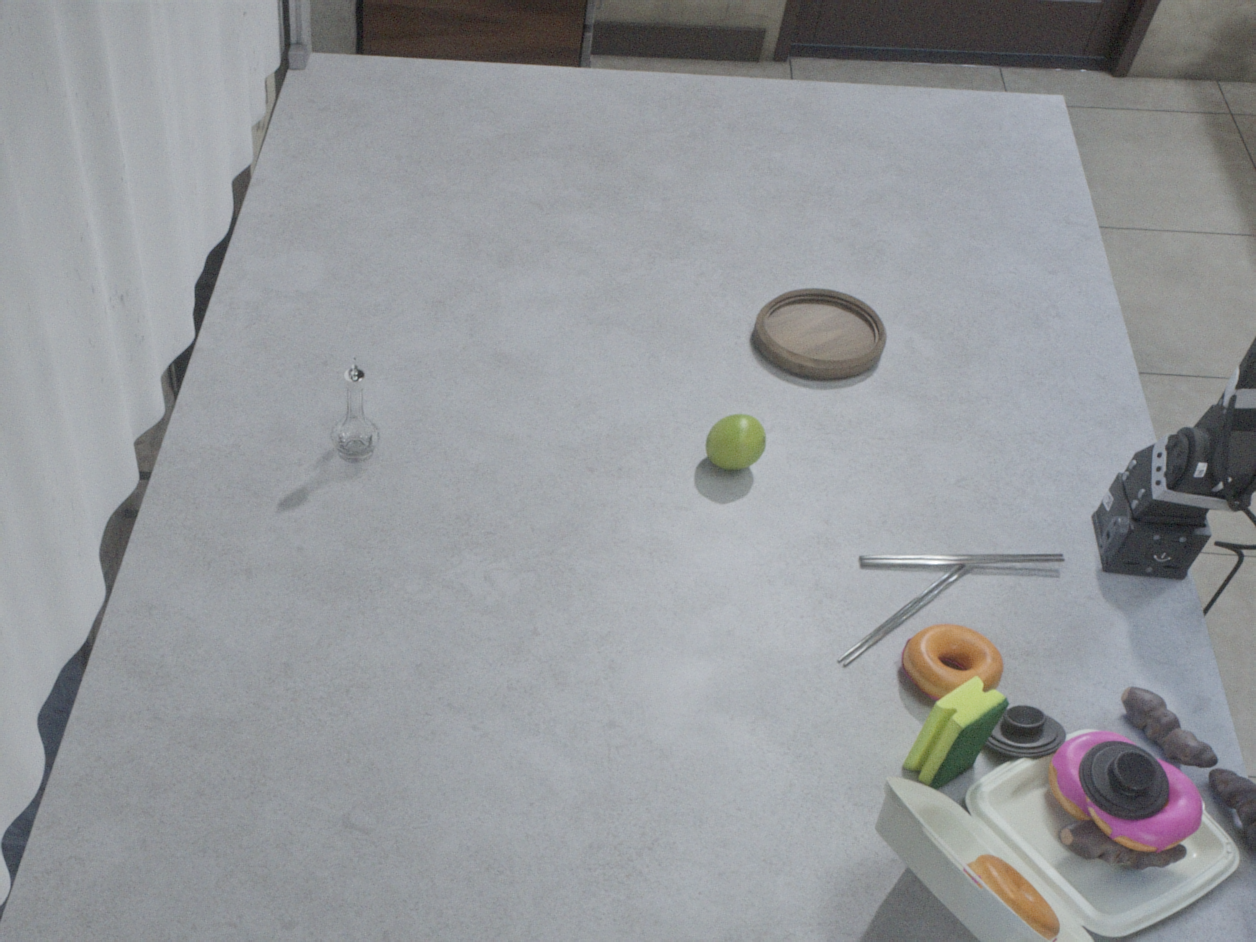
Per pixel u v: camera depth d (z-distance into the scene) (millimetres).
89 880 1376
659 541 1630
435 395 1789
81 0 1341
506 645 1542
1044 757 1412
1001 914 1171
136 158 1593
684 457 1712
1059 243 1950
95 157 1456
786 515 1651
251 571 1615
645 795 1422
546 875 1369
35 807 2100
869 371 1799
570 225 1998
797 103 2174
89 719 1493
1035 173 2050
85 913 1354
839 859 1373
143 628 1567
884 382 1786
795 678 1507
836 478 1685
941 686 1455
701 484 1684
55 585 1457
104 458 1611
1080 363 1800
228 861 1386
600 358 1825
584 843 1390
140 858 1390
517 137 2134
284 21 2861
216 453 1733
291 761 1456
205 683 1519
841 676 1507
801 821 1400
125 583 1608
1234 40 3844
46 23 1247
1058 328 1842
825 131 2126
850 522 1642
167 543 1644
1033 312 1862
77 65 1374
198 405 1787
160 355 1804
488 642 1545
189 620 1573
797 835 1390
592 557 1617
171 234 1720
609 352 1832
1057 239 1955
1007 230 1970
